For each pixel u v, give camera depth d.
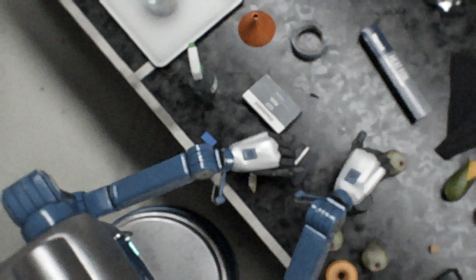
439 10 2.200
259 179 2.151
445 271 2.086
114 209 2.050
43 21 3.118
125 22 2.238
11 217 1.581
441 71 2.173
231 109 2.186
